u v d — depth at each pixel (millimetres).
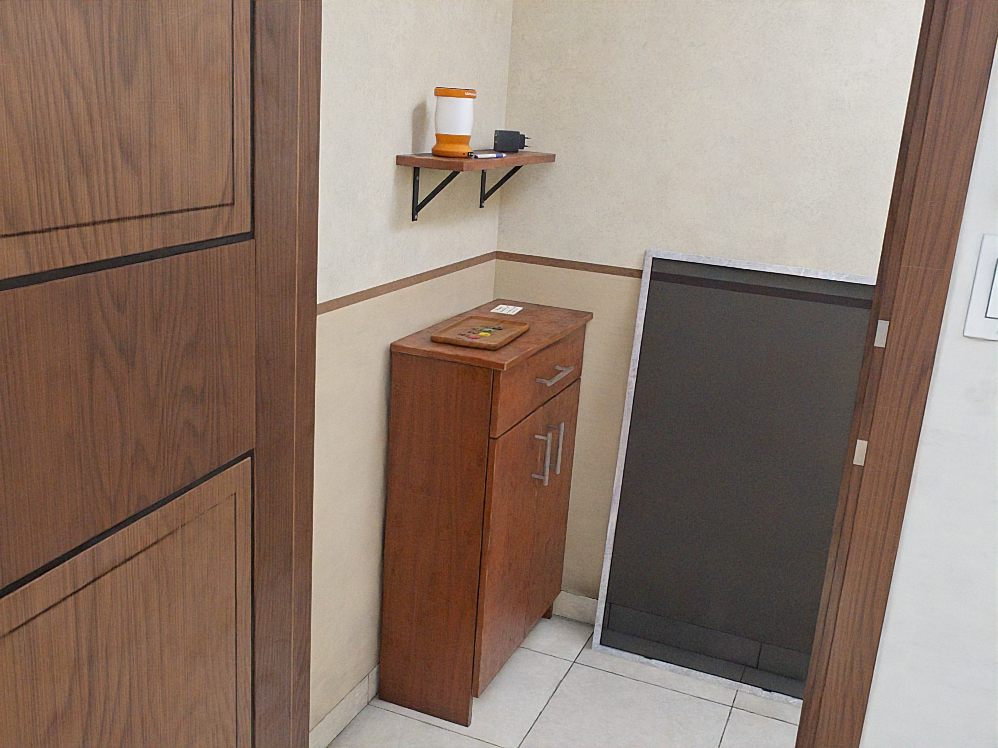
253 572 1479
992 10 1045
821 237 2241
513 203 2506
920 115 1103
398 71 1934
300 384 1610
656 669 2506
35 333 986
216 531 1360
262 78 1299
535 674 2448
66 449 1053
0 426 961
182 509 1274
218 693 1430
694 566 2543
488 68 2322
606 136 2376
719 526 2413
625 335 2472
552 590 2611
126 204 1086
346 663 2154
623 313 2461
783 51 2182
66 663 1105
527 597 2415
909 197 1126
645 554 2589
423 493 2125
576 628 2674
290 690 1650
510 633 2333
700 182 2316
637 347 2430
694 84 2271
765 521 2370
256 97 1293
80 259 1031
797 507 2338
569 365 2414
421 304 2201
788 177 2238
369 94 1848
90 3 990
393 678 2272
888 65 2109
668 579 2580
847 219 2211
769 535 2370
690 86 2275
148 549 1218
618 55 2322
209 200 1230
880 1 2087
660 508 2463
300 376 1606
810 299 2281
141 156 1097
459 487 2087
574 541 2660
